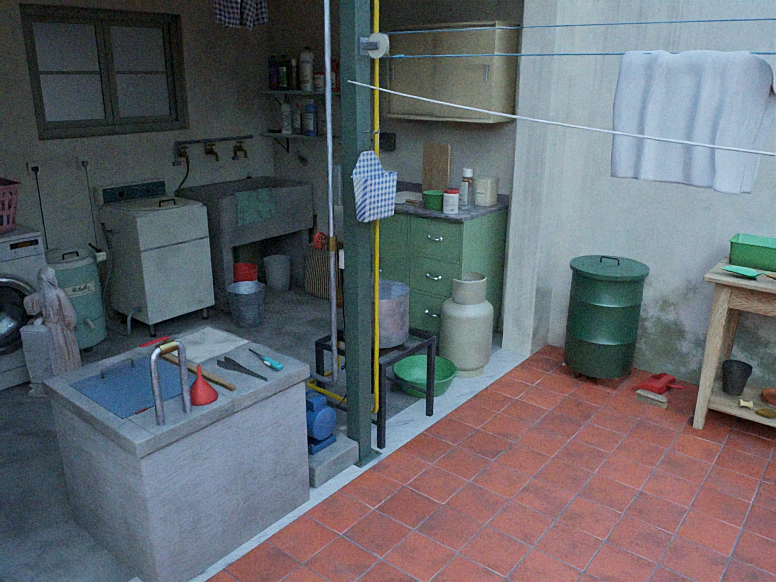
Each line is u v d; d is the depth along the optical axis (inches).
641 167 69.72
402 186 179.04
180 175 185.25
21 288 132.97
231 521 89.27
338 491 104.54
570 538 93.82
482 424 125.06
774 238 121.09
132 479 78.14
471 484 106.50
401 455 114.67
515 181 146.62
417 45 153.61
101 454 82.49
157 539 79.59
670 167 68.55
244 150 194.50
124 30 166.89
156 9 168.71
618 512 99.55
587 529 95.69
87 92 162.79
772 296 109.11
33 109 149.95
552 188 146.12
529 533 94.89
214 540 87.42
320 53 187.07
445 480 107.55
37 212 155.71
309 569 87.71
